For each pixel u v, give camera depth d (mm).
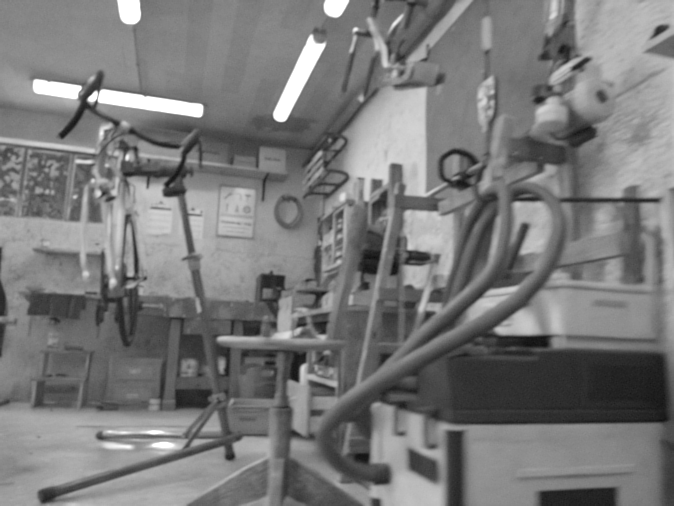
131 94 4230
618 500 1135
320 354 2793
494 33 2453
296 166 5334
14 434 2956
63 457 2445
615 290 1223
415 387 1340
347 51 3564
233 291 4967
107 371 4560
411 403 1221
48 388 4322
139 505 1788
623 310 1219
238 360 4323
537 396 1113
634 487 1155
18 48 3663
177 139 4771
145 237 4815
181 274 4856
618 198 1519
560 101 1587
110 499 1843
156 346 4704
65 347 4353
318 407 2426
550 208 1394
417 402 1196
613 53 1761
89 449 2635
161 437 2709
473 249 1597
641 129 1630
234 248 5031
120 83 4125
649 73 1613
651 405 1192
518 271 1733
